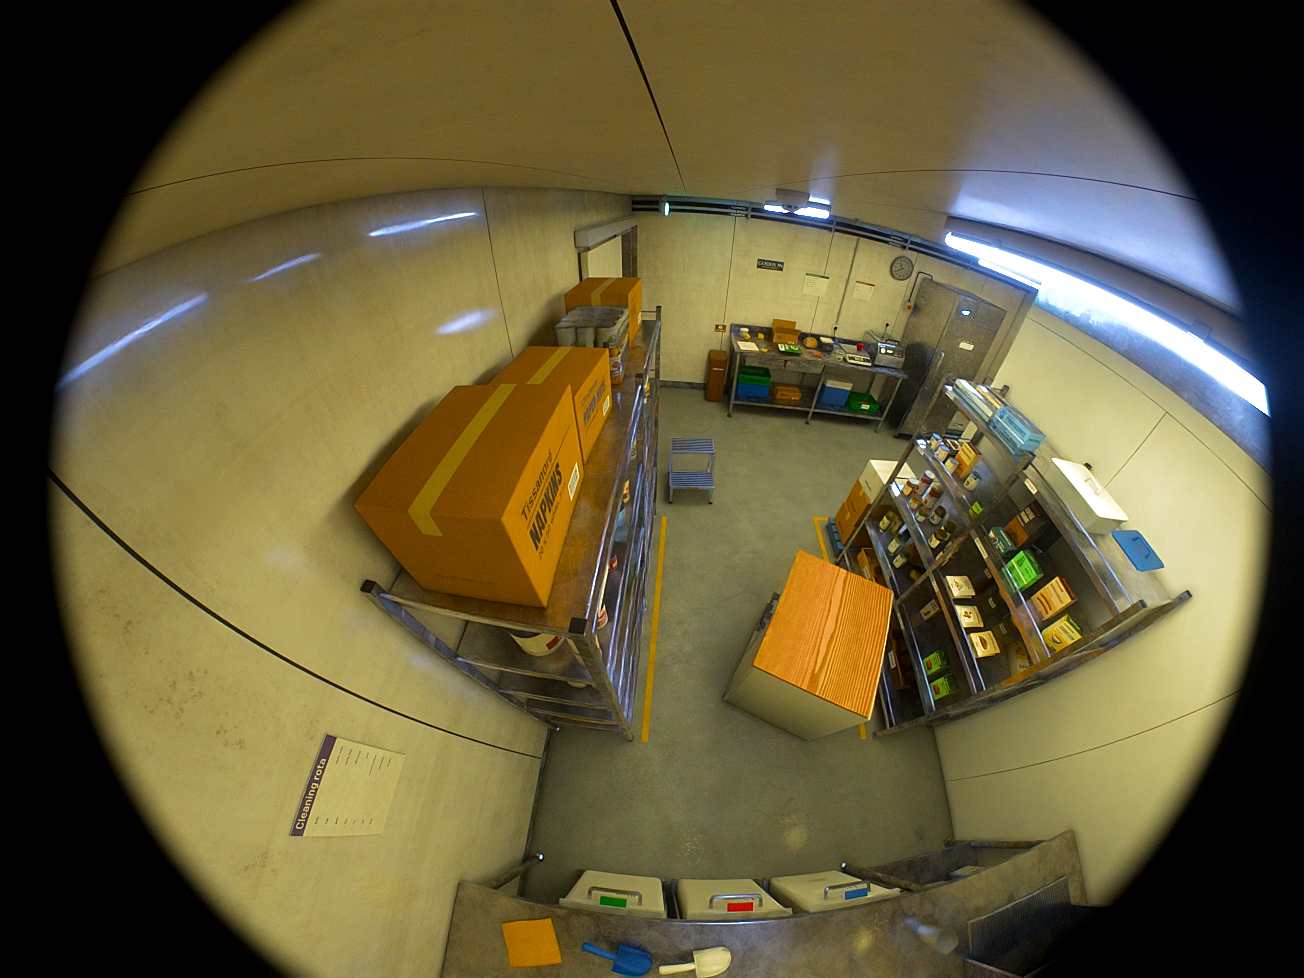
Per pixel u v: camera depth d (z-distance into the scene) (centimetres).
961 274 315.3
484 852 91.9
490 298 98.3
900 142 18.9
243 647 31.1
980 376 404.7
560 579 71.4
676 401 456.4
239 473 32.2
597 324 119.3
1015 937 41.4
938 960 45.9
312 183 21.9
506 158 39.6
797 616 164.4
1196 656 41.7
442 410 67.2
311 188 23.7
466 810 86.6
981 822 111.5
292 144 11.3
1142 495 72.8
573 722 174.2
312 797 36.0
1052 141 8.1
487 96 14.7
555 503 70.4
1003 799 105.1
